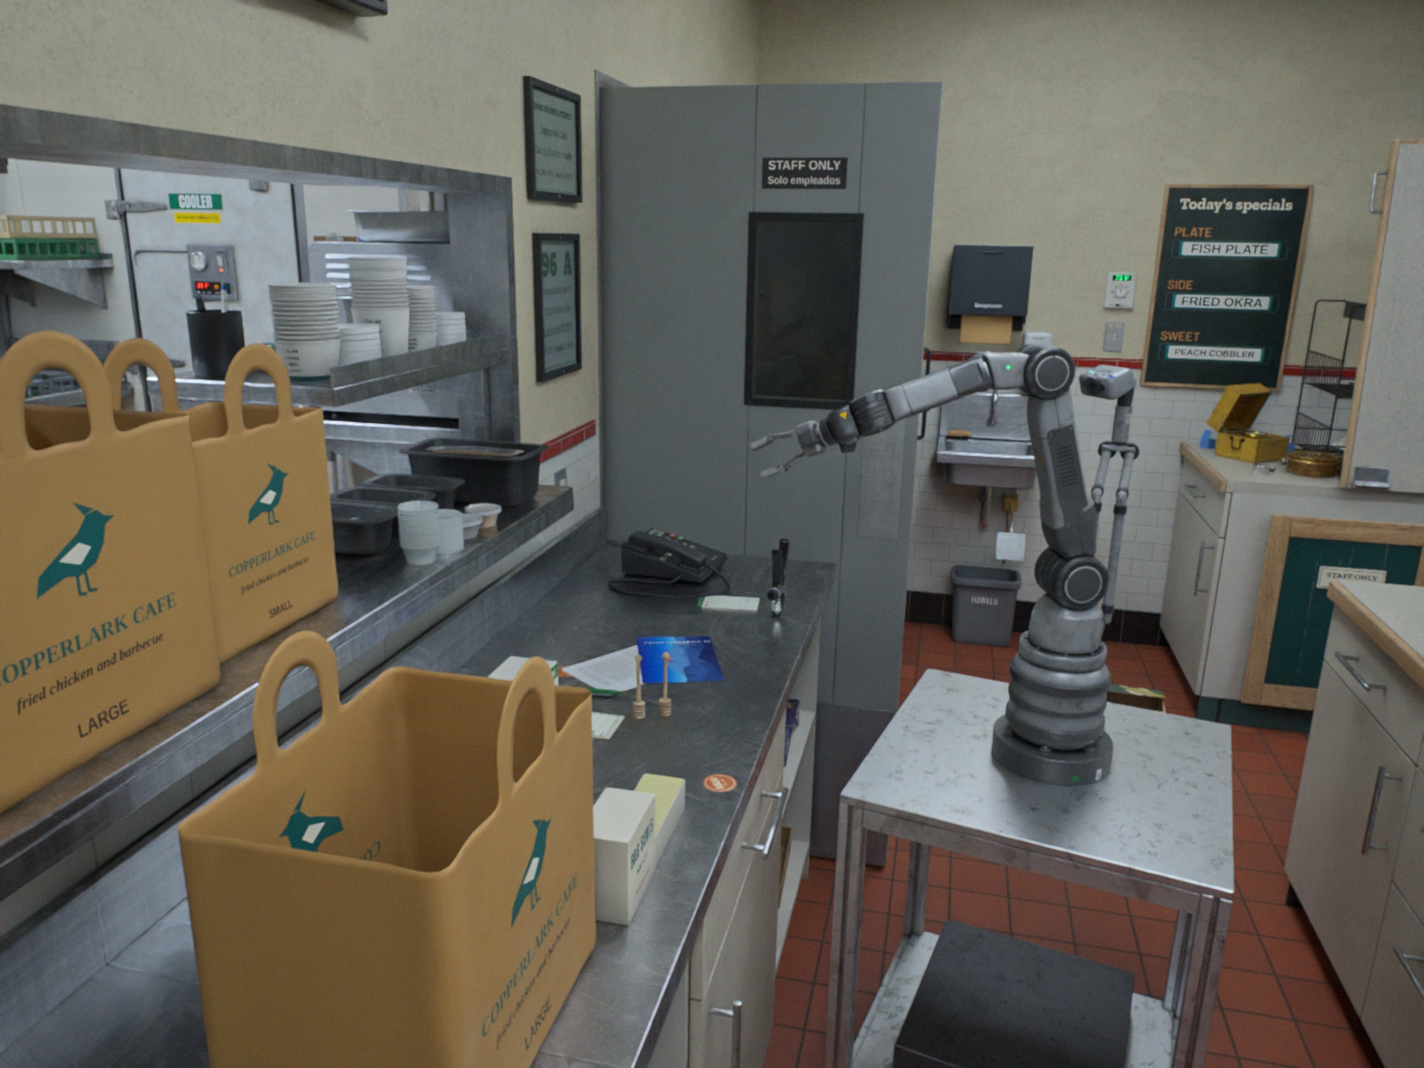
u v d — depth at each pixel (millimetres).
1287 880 2832
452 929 795
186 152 1187
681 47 3130
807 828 2758
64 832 934
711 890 1307
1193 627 3847
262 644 1298
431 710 1141
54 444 1154
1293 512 3512
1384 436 3371
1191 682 3812
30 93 988
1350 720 2356
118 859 1140
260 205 4926
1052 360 1609
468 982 834
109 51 1074
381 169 1583
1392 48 3730
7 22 959
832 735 2773
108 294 5249
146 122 1129
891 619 2652
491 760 1139
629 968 1130
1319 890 2457
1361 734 2290
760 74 4253
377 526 1639
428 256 2147
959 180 4181
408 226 2183
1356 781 2297
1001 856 1618
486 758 1140
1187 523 4071
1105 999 2017
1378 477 3393
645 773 1541
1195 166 3973
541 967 1001
